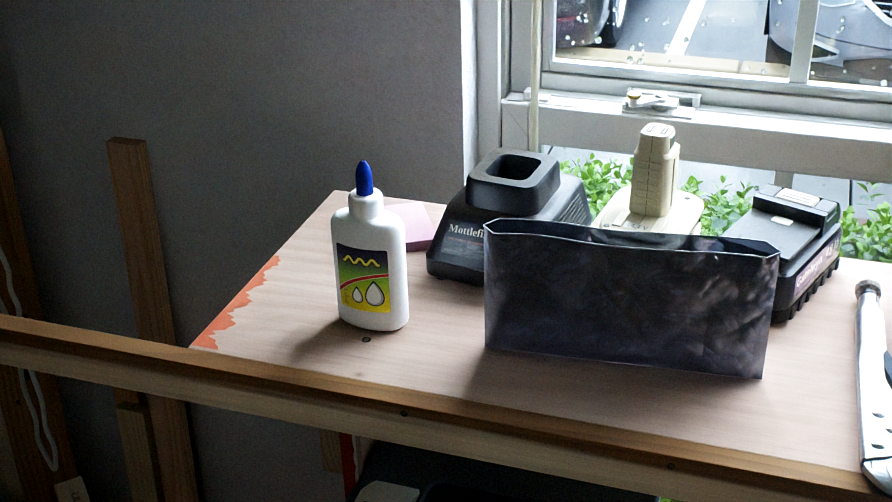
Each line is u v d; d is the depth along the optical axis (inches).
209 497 61.44
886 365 30.92
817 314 34.10
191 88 48.16
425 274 36.75
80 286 56.47
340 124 46.61
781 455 28.37
